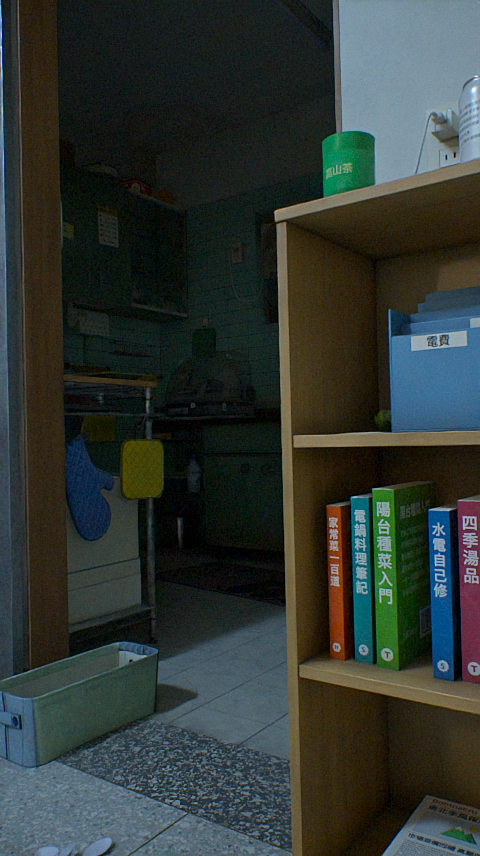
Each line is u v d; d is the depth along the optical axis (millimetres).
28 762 1389
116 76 3642
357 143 893
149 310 4165
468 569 816
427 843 909
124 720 1584
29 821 1192
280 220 904
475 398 819
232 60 3515
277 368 4083
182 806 1229
